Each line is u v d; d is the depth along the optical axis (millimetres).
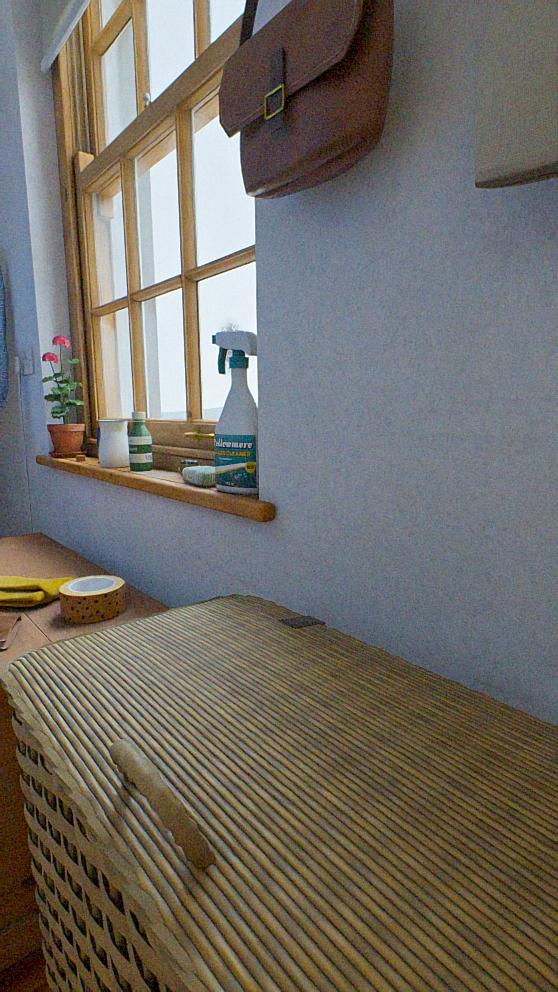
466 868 286
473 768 363
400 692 464
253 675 492
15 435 1983
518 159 408
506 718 432
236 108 622
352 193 633
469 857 293
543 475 498
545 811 326
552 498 494
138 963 322
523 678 537
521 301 495
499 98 411
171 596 1131
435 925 255
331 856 295
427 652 626
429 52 537
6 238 1775
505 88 405
